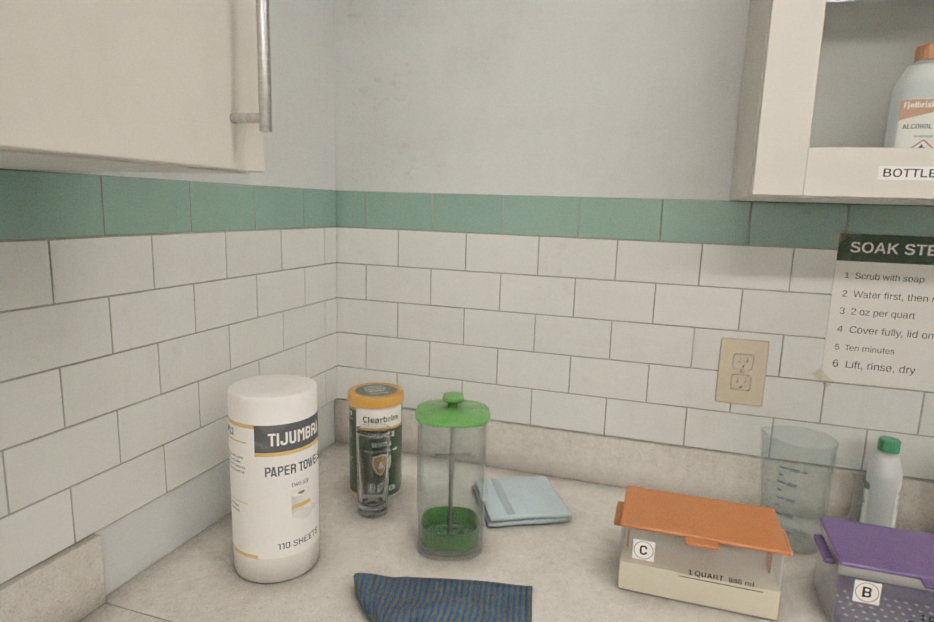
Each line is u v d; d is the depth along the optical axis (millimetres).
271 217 1123
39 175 708
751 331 1121
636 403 1205
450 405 960
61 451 763
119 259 821
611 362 1207
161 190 878
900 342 1049
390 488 1151
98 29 420
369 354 1369
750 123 873
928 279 1023
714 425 1166
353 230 1333
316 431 909
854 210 1041
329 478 1229
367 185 1313
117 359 831
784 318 1100
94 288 788
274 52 1102
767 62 771
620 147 1145
